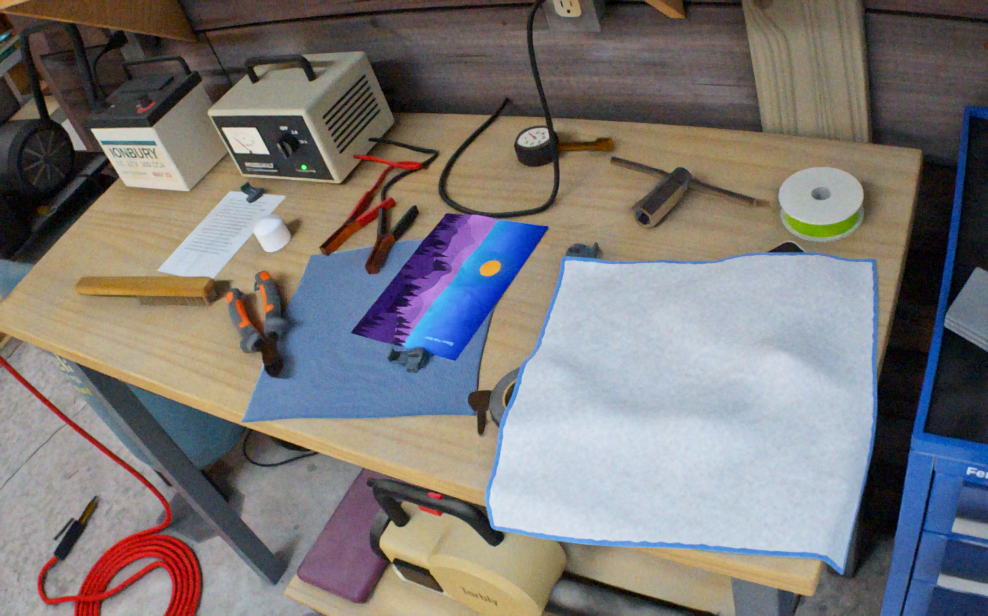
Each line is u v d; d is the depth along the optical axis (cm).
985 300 63.3
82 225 142.3
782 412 73.0
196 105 134.3
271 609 183.3
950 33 81.7
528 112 124.1
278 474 211.9
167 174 135.6
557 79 116.9
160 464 157.4
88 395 182.1
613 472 74.7
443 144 121.5
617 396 79.5
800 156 96.6
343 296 103.9
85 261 132.5
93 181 159.4
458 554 144.0
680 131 106.9
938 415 60.7
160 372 105.0
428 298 98.7
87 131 194.1
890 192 87.8
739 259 86.6
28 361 286.9
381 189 118.1
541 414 79.1
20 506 233.1
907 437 132.1
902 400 126.7
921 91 89.0
